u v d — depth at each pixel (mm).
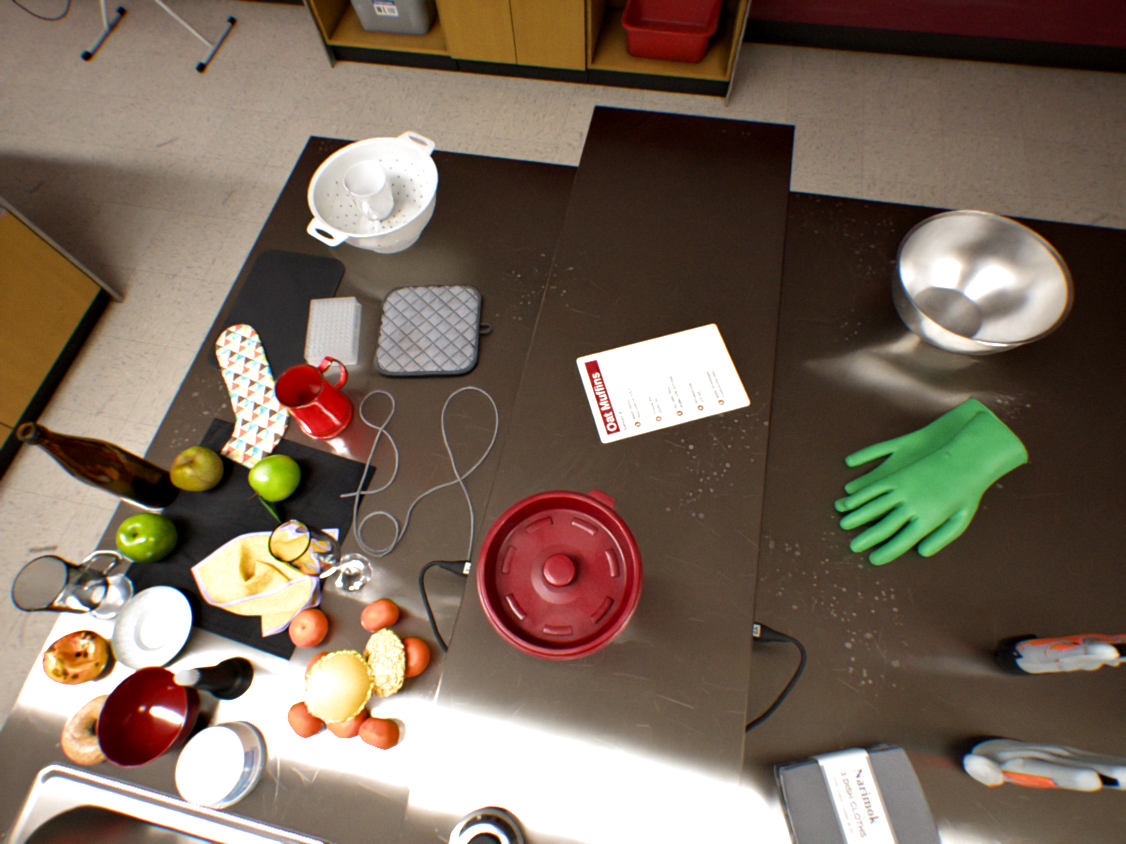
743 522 785
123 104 2817
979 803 768
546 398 876
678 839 649
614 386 874
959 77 2572
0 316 1911
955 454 894
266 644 898
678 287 941
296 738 845
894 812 734
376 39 2716
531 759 688
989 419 901
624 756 684
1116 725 794
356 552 948
